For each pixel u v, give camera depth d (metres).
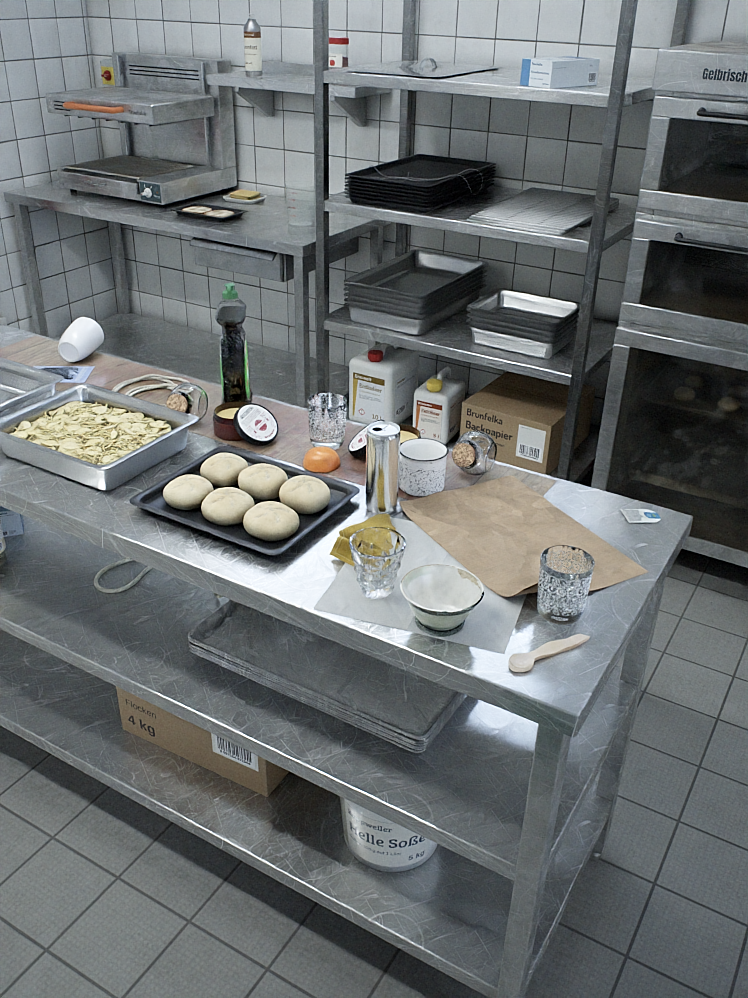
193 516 1.575
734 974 1.799
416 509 1.610
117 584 2.014
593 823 1.869
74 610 1.929
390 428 1.551
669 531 1.572
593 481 2.960
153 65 3.787
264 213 3.582
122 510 1.592
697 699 2.494
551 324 2.897
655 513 1.619
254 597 1.405
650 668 2.603
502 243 3.456
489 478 1.722
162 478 1.696
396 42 3.337
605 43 2.977
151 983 1.757
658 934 1.873
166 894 1.929
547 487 1.696
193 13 3.723
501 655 1.274
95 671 1.794
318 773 1.556
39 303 4.086
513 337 3.000
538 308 3.161
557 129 3.173
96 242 4.404
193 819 1.856
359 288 3.162
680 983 1.781
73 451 1.685
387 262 3.406
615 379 2.773
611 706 1.710
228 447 1.768
